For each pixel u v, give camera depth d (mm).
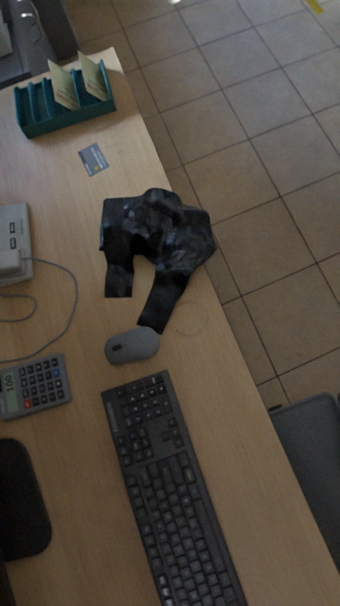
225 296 1781
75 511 830
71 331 1012
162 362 966
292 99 2222
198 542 775
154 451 864
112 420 889
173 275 1029
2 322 1032
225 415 904
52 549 797
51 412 928
